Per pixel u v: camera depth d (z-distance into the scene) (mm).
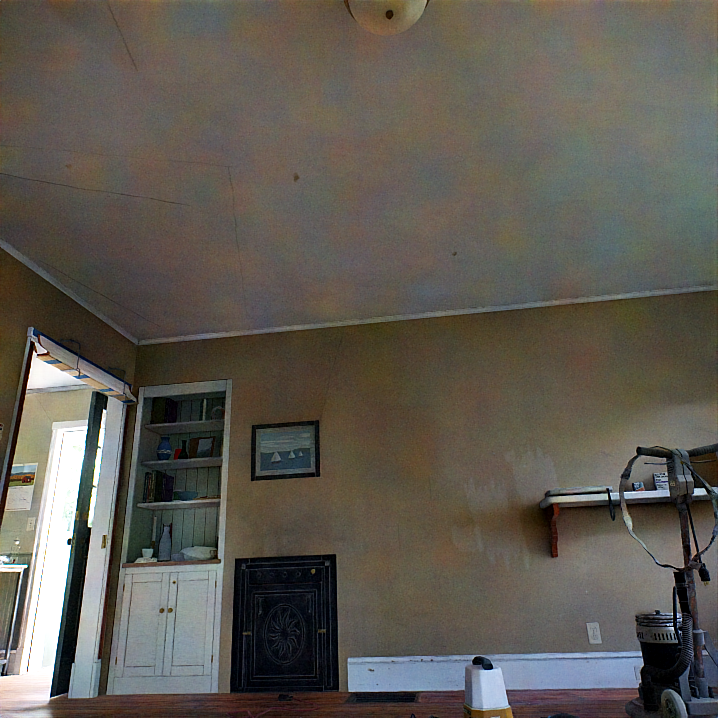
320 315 4240
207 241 3256
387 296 3989
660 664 2593
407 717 2774
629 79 2280
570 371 3932
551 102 2377
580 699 3002
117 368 4074
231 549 3850
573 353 3974
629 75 2261
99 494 4018
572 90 2321
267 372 4272
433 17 1992
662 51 2160
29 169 2639
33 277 3390
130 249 3304
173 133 2461
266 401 4191
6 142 2474
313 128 2465
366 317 4303
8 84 2189
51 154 2553
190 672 3619
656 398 3783
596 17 2016
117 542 3985
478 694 2347
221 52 2092
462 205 3026
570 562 3514
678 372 3821
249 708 3101
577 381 3901
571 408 3843
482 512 3693
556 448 3765
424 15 1983
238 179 2761
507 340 4079
